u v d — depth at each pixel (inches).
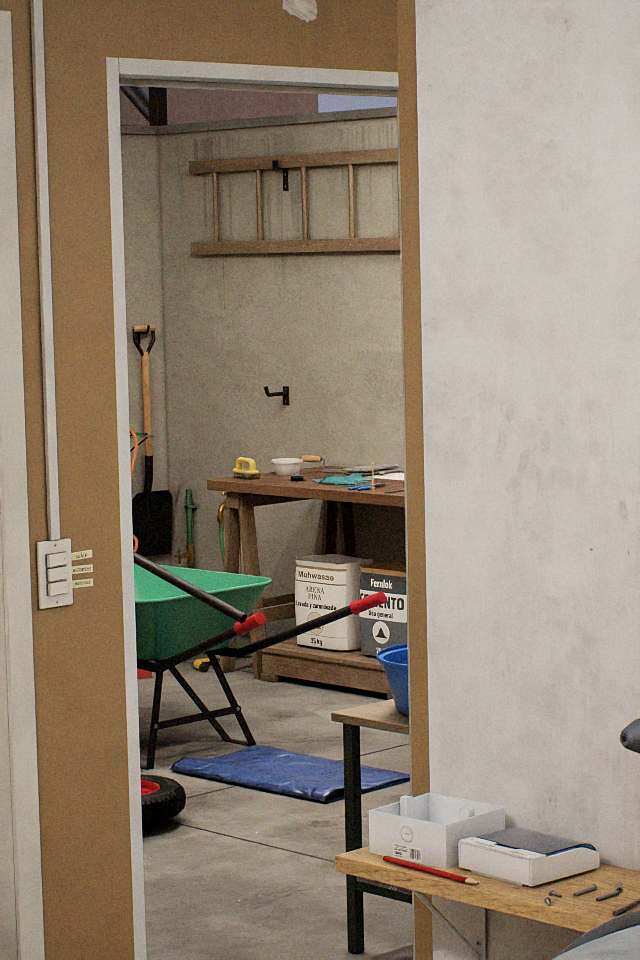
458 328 121.67
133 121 667.94
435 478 123.78
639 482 114.00
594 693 117.20
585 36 113.98
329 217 381.43
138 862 170.90
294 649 359.77
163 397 414.59
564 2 114.73
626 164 112.87
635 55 111.90
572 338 116.24
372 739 318.59
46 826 164.58
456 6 119.82
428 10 121.23
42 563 162.65
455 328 121.82
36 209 160.95
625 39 112.25
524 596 120.00
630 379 113.85
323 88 184.29
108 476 166.87
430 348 123.22
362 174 375.20
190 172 402.48
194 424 409.93
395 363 373.59
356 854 120.53
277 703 345.37
